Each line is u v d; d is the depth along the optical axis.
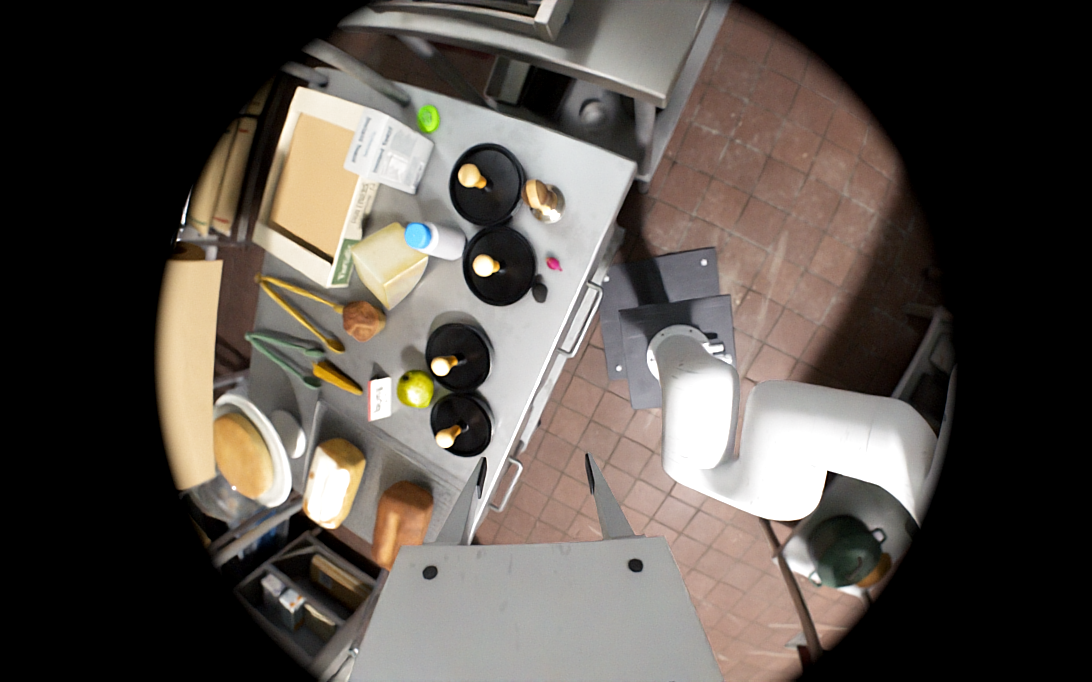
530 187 0.465
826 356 1.290
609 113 1.066
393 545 0.673
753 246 1.272
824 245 1.209
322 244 0.627
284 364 0.736
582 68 0.493
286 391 0.781
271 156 1.685
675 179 1.286
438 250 0.539
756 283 1.298
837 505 1.164
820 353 1.293
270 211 0.649
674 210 1.311
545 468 1.689
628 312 0.710
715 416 0.406
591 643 0.107
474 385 0.620
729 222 1.275
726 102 1.179
